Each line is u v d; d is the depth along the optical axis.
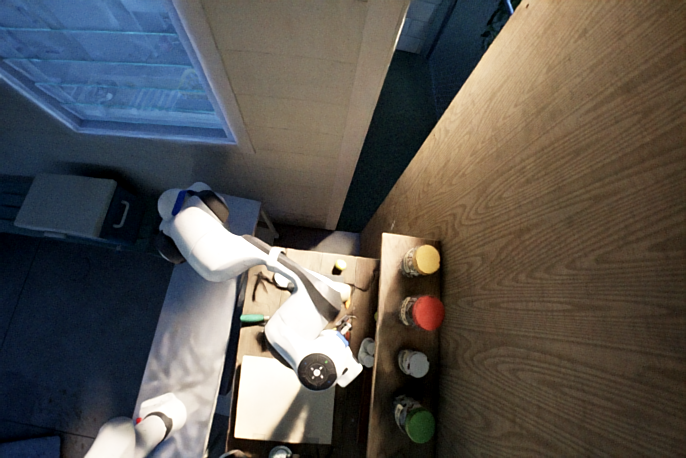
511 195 0.393
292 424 0.826
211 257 0.462
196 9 0.450
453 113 0.625
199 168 1.189
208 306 1.092
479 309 0.446
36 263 1.692
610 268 0.225
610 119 0.234
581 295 0.253
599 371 0.221
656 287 0.184
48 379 1.481
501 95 0.430
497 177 0.434
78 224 1.084
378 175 2.212
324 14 0.463
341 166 1.059
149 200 1.506
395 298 0.593
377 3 0.424
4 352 1.487
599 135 0.246
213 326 1.070
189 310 1.077
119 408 1.494
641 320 0.192
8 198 1.402
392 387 0.533
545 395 0.277
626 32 0.216
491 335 0.400
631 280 0.204
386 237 0.634
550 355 0.281
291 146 0.956
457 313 0.520
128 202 1.312
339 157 0.993
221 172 1.216
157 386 0.968
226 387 1.356
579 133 0.272
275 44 0.534
